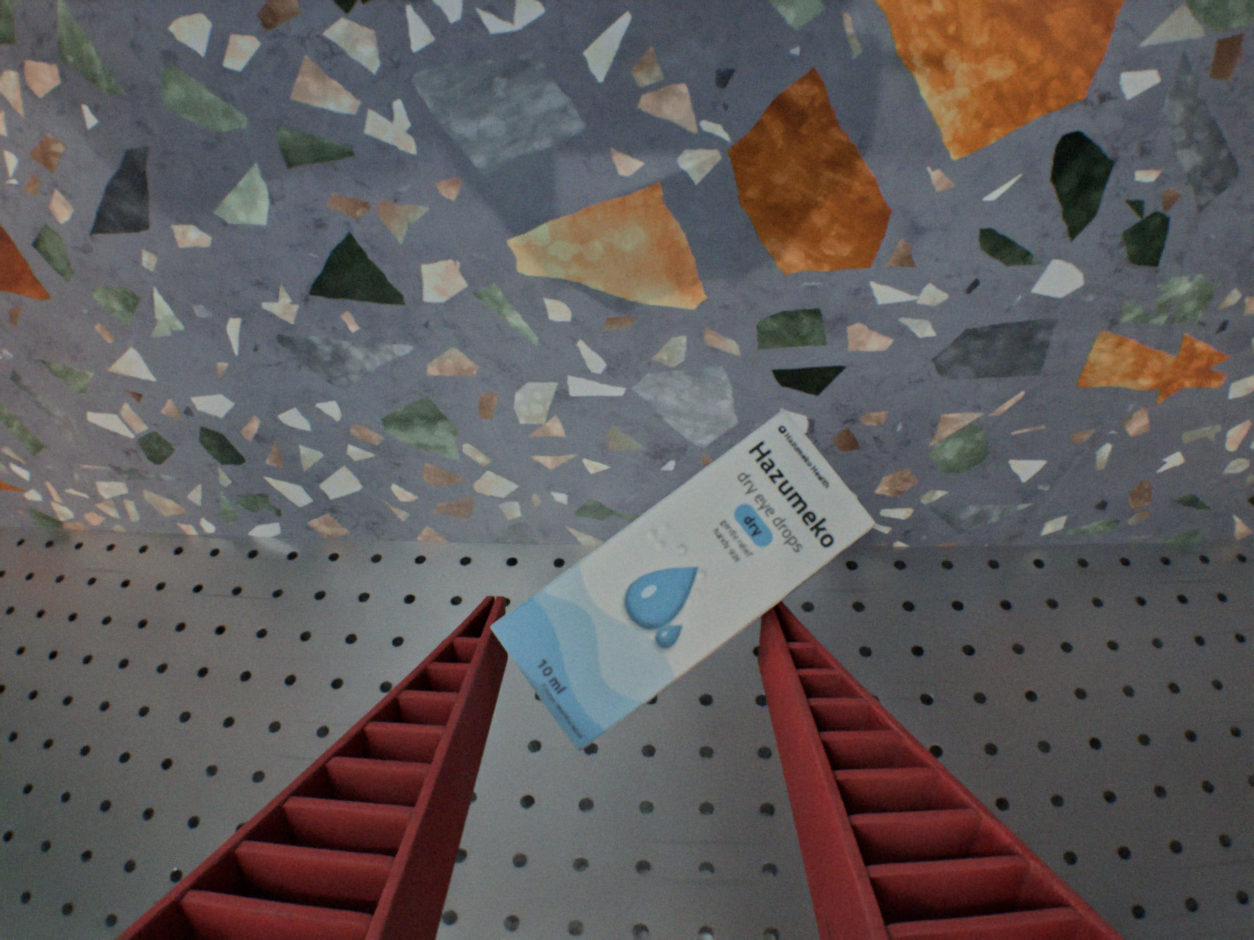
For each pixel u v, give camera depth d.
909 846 0.103
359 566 0.411
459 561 0.410
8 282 0.308
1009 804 0.299
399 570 0.408
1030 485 0.359
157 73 0.241
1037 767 0.309
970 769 0.312
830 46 0.227
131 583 0.411
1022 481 0.358
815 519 0.155
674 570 0.154
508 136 0.256
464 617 0.385
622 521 0.397
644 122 0.250
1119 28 0.210
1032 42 0.218
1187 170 0.240
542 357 0.325
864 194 0.262
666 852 0.299
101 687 0.363
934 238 0.272
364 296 0.307
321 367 0.336
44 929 0.276
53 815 0.314
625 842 0.303
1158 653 0.339
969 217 0.264
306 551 0.421
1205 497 0.357
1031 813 0.295
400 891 0.090
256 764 0.333
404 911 0.091
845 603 0.376
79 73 0.240
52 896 0.287
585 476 0.375
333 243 0.290
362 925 0.084
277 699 0.357
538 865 0.298
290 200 0.277
